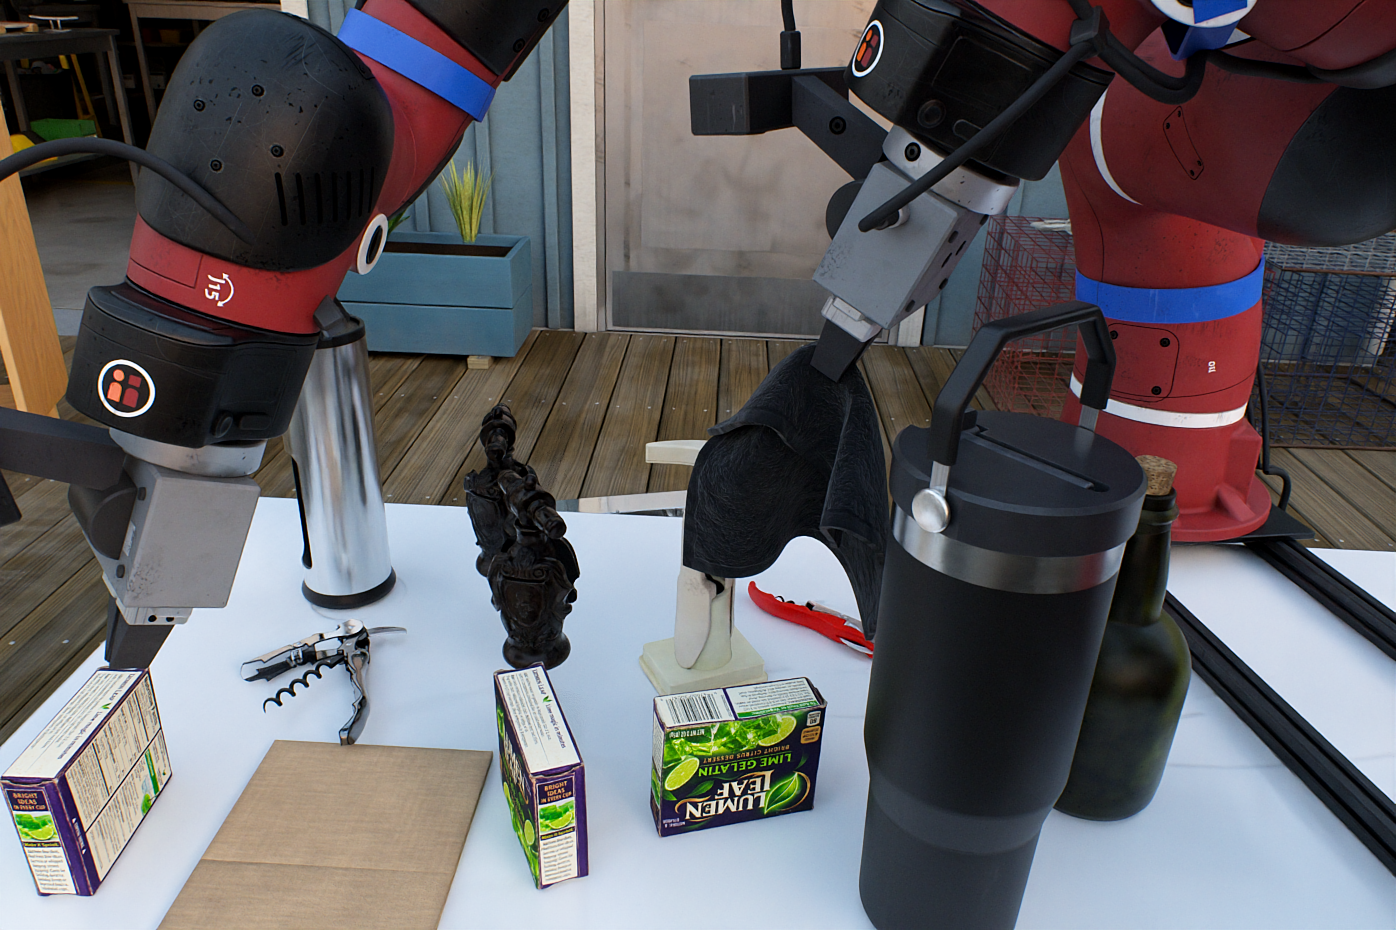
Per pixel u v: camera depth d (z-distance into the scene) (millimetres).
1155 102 618
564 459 2382
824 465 570
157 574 452
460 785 556
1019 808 414
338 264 454
